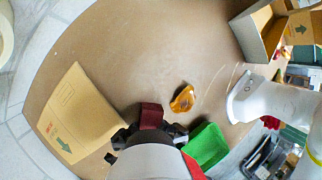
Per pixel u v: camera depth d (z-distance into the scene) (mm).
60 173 268
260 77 248
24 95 216
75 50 235
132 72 267
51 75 236
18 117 211
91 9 216
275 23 261
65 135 260
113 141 167
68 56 235
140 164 64
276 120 245
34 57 176
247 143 1733
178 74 280
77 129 261
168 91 287
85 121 260
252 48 233
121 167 64
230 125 344
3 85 95
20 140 174
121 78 267
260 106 225
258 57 228
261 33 281
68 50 231
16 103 182
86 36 232
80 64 245
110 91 270
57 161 300
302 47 767
